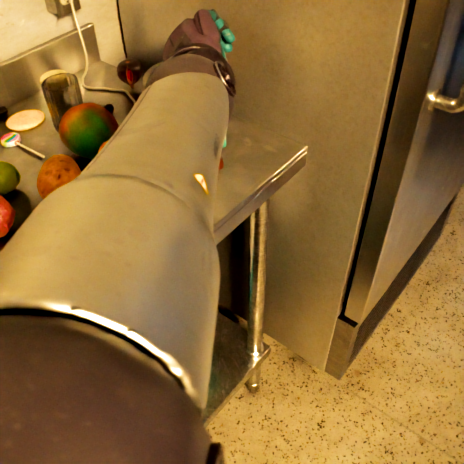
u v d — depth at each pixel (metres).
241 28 0.909
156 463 0.091
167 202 0.180
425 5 0.670
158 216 0.170
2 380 0.088
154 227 0.163
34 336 0.102
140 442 0.091
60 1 0.983
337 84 0.841
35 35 1.024
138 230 0.157
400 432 1.402
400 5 0.691
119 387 0.098
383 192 0.911
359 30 0.757
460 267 1.829
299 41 0.842
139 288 0.136
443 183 1.232
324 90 0.867
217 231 0.764
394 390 1.496
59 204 0.169
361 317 1.162
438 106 0.787
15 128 0.954
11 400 0.086
